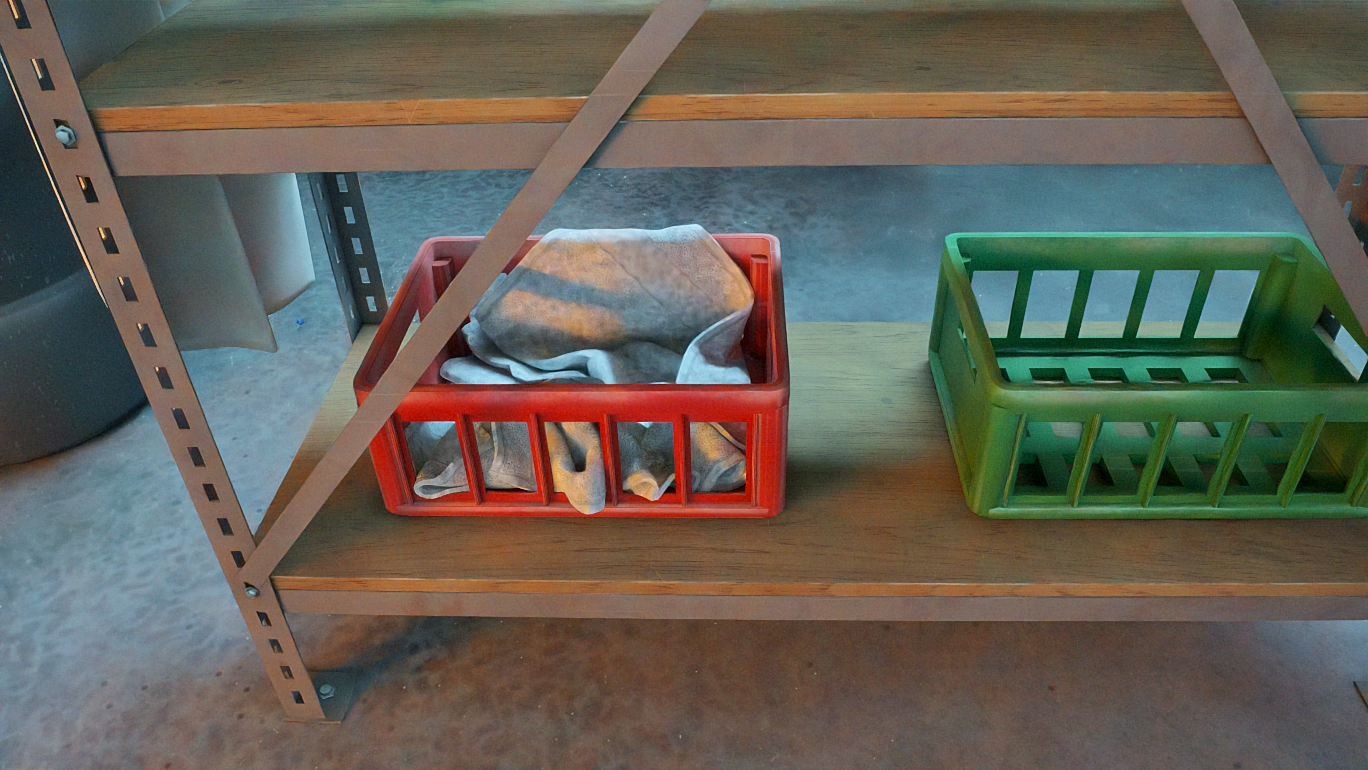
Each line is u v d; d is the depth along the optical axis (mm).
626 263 1023
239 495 1247
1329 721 945
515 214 643
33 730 979
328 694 1001
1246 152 605
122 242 669
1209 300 1534
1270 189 1823
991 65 625
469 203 1863
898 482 940
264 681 1022
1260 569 840
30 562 1163
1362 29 669
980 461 856
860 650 1033
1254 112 581
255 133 622
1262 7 709
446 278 1032
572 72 635
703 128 610
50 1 753
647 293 1038
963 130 604
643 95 601
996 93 591
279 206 981
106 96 632
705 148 618
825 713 975
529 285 1041
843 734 956
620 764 937
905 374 1073
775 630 1057
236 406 1392
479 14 739
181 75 657
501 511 901
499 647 1050
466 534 902
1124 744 936
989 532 885
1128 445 953
